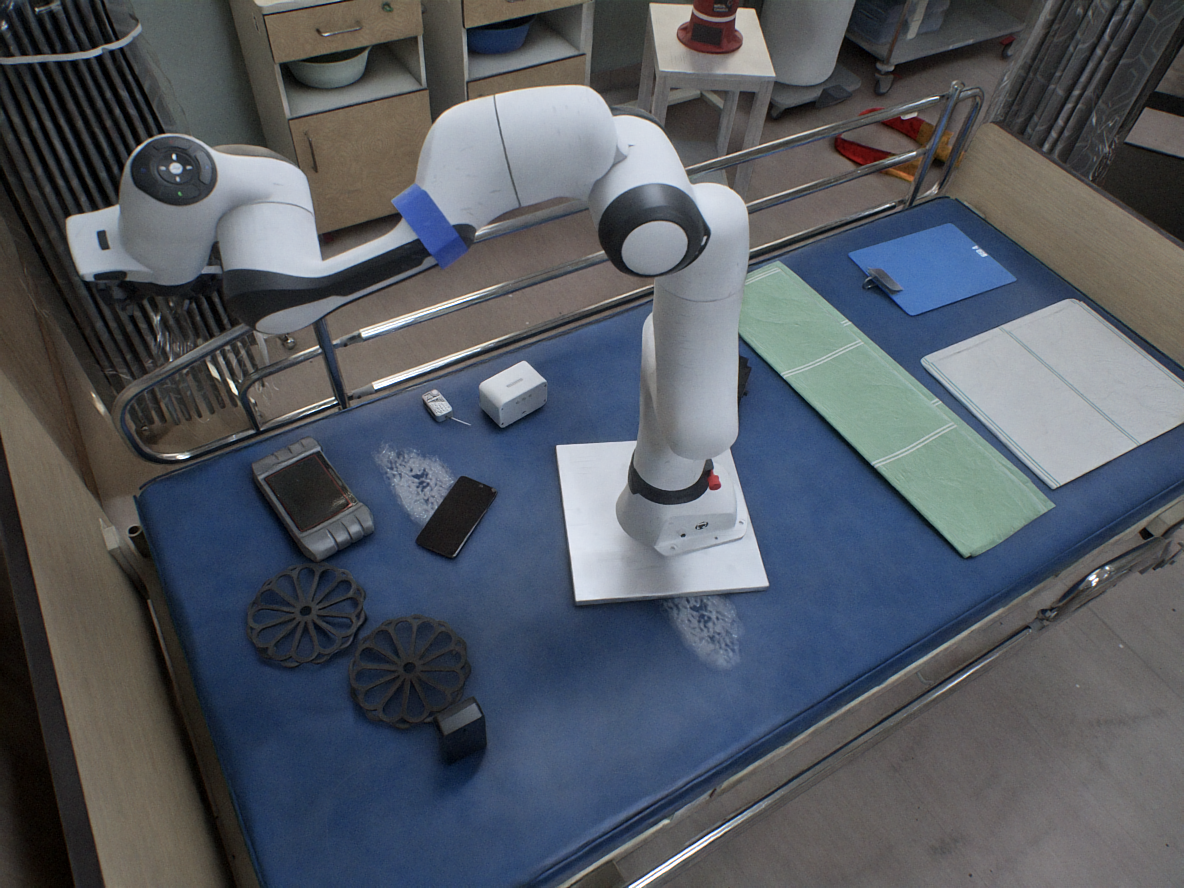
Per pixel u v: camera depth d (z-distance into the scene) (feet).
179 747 4.220
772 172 11.222
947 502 4.915
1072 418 5.427
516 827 3.699
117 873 2.635
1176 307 5.960
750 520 4.781
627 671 4.191
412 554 4.522
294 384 8.372
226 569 4.378
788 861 5.947
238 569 4.382
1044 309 6.106
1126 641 7.212
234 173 2.594
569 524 4.623
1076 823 6.242
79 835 2.583
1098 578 4.807
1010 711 6.750
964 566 4.704
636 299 6.074
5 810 3.069
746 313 5.810
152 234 2.593
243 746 3.832
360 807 3.714
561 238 10.067
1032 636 5.006
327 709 3.968
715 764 3.959
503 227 4.945
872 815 6.180
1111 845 6.162
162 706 4.240
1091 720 6.749
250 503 4.640
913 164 11.085
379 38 8.177
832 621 4.436
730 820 4.210
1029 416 5.412
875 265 6.282
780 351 5.600
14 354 6.535
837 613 4.467
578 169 2.711
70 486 4.332
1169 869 6.085
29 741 3.562
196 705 4.503
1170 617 7.389
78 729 2.854
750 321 5.763
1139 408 5.524
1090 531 4.932
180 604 4.246
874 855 6.010
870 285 6.132
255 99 9.439
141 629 4.536
